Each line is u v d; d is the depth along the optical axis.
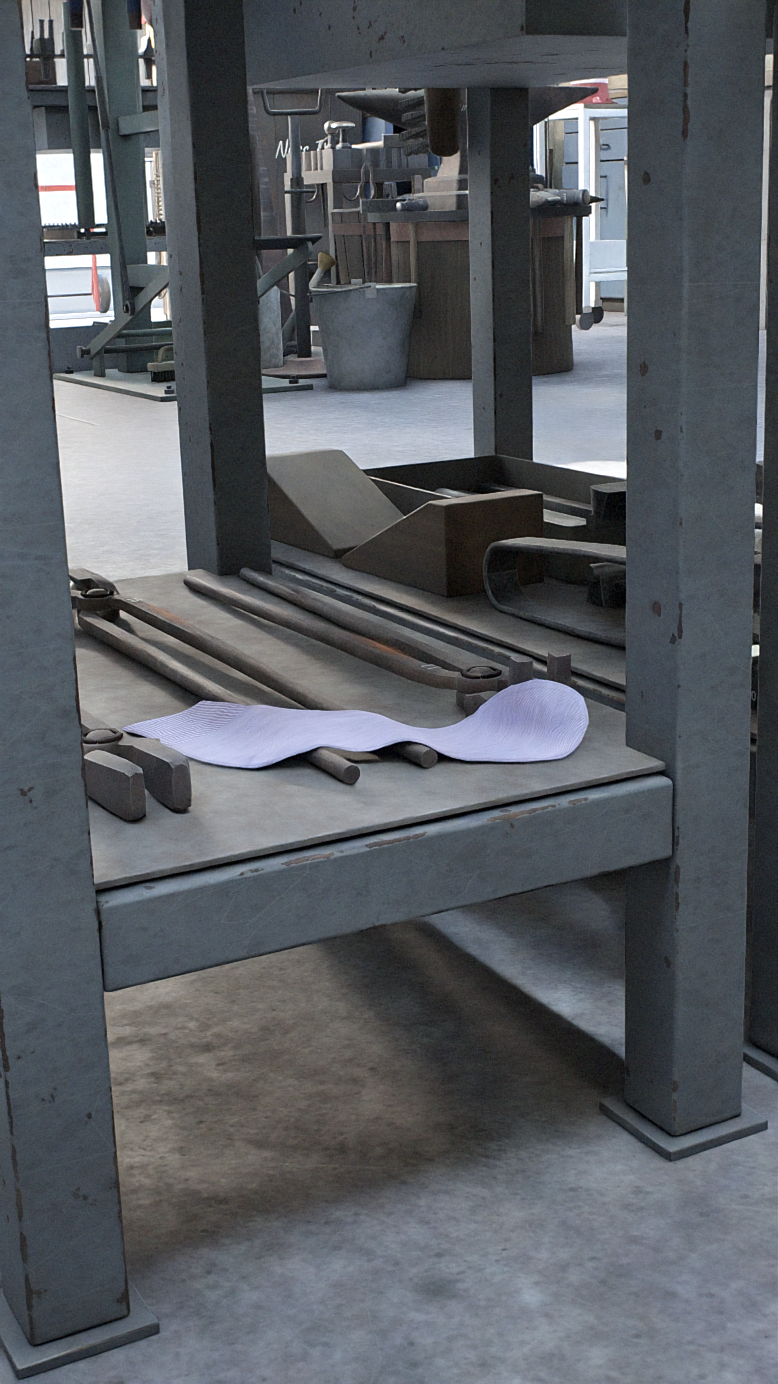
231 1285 0.796
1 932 0.697
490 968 1.118
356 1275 0.801
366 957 1.140
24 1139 0.722
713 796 0.857
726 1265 0.799
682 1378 0.723
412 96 4.816
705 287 0.789
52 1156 0.730
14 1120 0.718
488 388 1.736
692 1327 0.756
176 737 0.911
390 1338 0.755
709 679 0.840
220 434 1.301
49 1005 0.714
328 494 1.547
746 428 0.817
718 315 0.795
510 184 1.685
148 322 5.271
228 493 1.314
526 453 1.760
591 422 3.859
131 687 1.020
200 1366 0.741
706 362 0.798
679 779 0.845
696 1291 0.780
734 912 0.880
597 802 0.827
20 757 0.685
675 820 0.852
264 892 0.752
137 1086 0.981
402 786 0.829
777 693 0.925
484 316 1.722
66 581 0.678
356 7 1.332
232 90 1.248
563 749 0.863
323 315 4.706
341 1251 0.819
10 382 0.651
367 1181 0.878
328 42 1.380
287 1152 0.907
